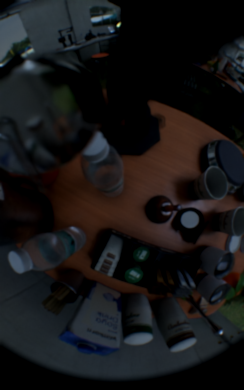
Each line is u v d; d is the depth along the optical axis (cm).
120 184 21.7
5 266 20.0
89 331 6.9
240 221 19.3
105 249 24.2
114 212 29.1
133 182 31.0
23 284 18.9
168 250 23.4
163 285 16.4
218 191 22.7
